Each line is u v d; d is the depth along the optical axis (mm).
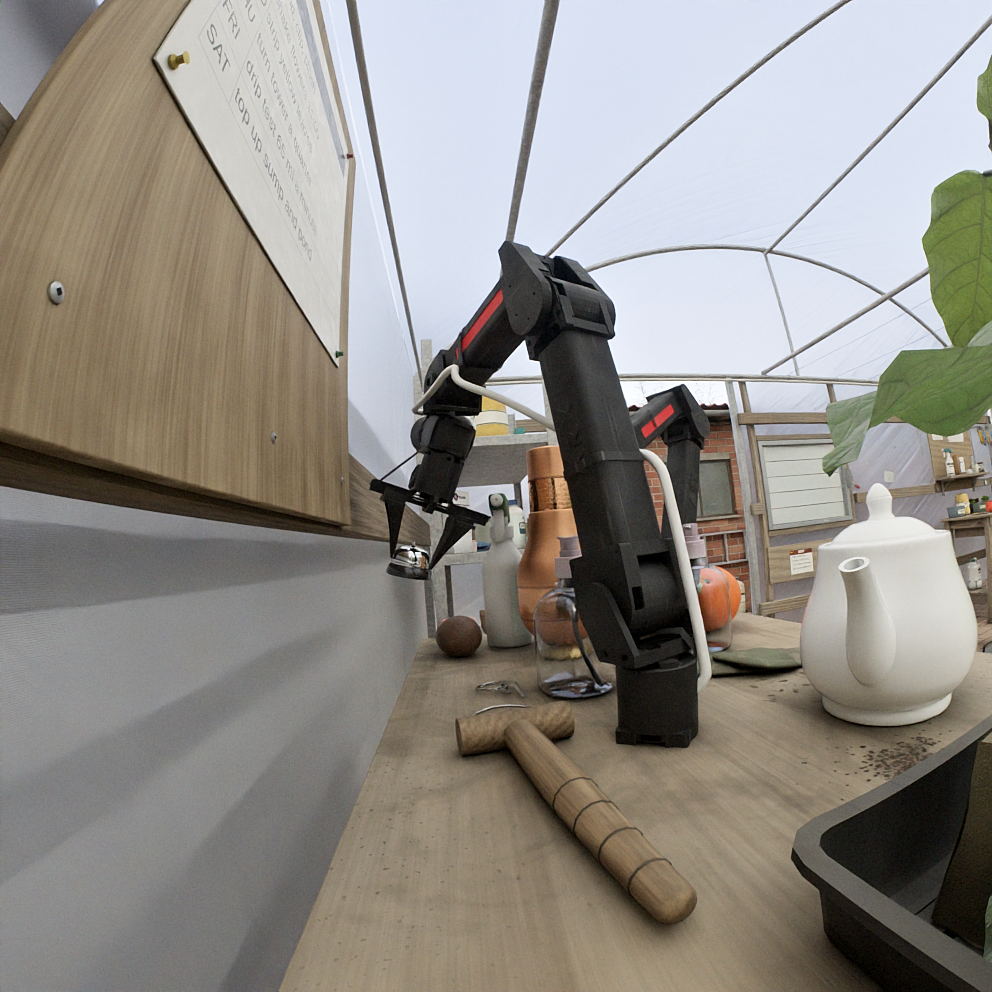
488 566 697
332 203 481
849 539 279
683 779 239
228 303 243
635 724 299
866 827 108
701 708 347
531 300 391
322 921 138
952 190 104
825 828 110
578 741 320
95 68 94
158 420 176
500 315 474
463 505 1578
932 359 68
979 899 55
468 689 480
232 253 243
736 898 130
